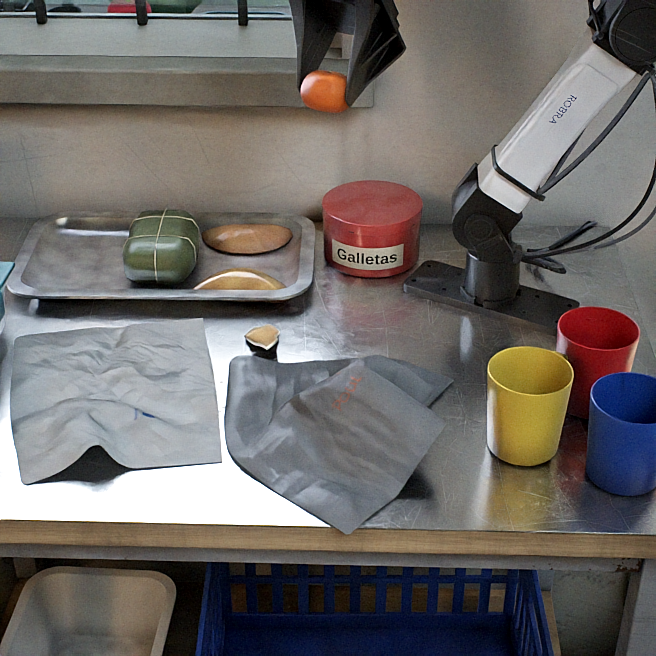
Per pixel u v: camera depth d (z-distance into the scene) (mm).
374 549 1041
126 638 1701
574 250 1254
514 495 1060
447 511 1042
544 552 1035
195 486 1071
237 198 1509
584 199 1492
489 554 1039
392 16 1100
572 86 1172
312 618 1700
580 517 1035
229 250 1430
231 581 1658
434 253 1441
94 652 1684
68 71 1369
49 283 1373
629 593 1119
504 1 1355
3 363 1240
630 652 1127
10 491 1066
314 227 1453
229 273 1344
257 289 1334
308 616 1697
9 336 1284
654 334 1602
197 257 1397
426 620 1702
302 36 1103
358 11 1055
